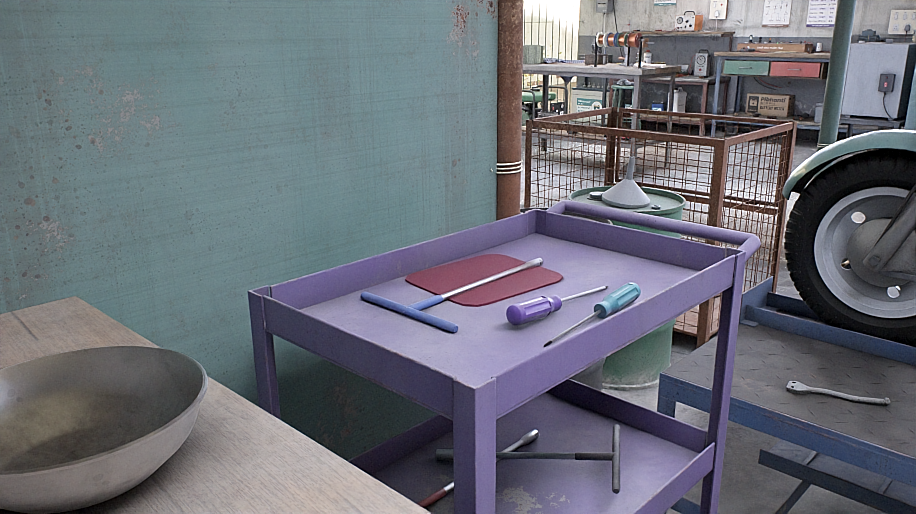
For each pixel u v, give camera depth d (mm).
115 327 672
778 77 6797
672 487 1104
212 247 1012
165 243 963
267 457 469
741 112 7528
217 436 493
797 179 1651
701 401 1484
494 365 854
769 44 7080
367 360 821
